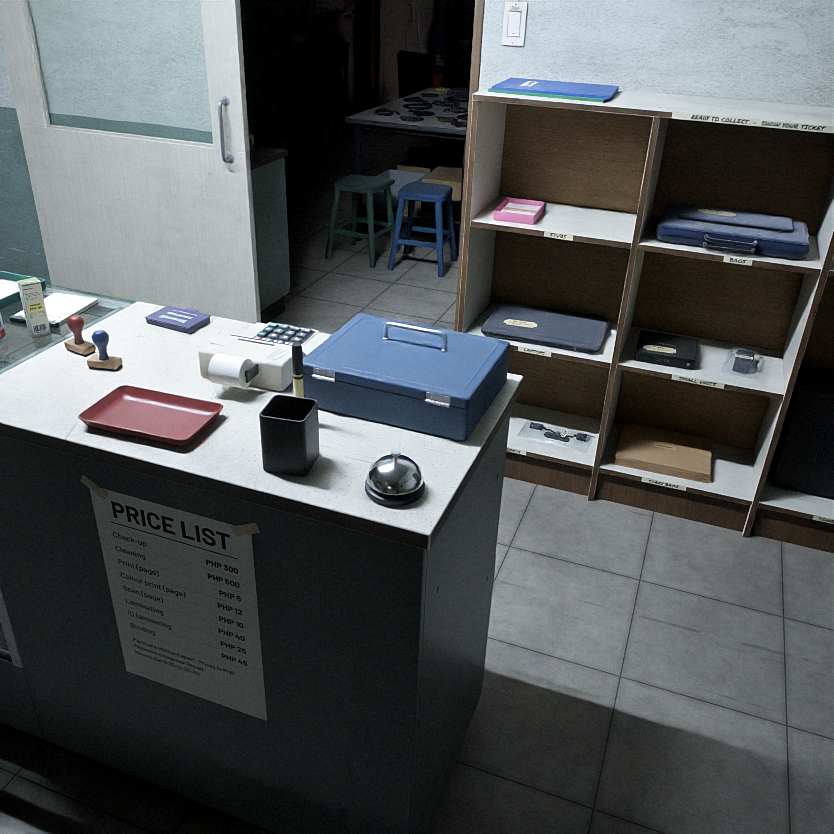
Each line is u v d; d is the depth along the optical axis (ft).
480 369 4.364
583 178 8.456
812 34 7.213
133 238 10.786
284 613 4.184
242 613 4.302
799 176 7.729
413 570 3.713
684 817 5.690
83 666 5.121
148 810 5.603
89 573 4.639
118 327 5.332
